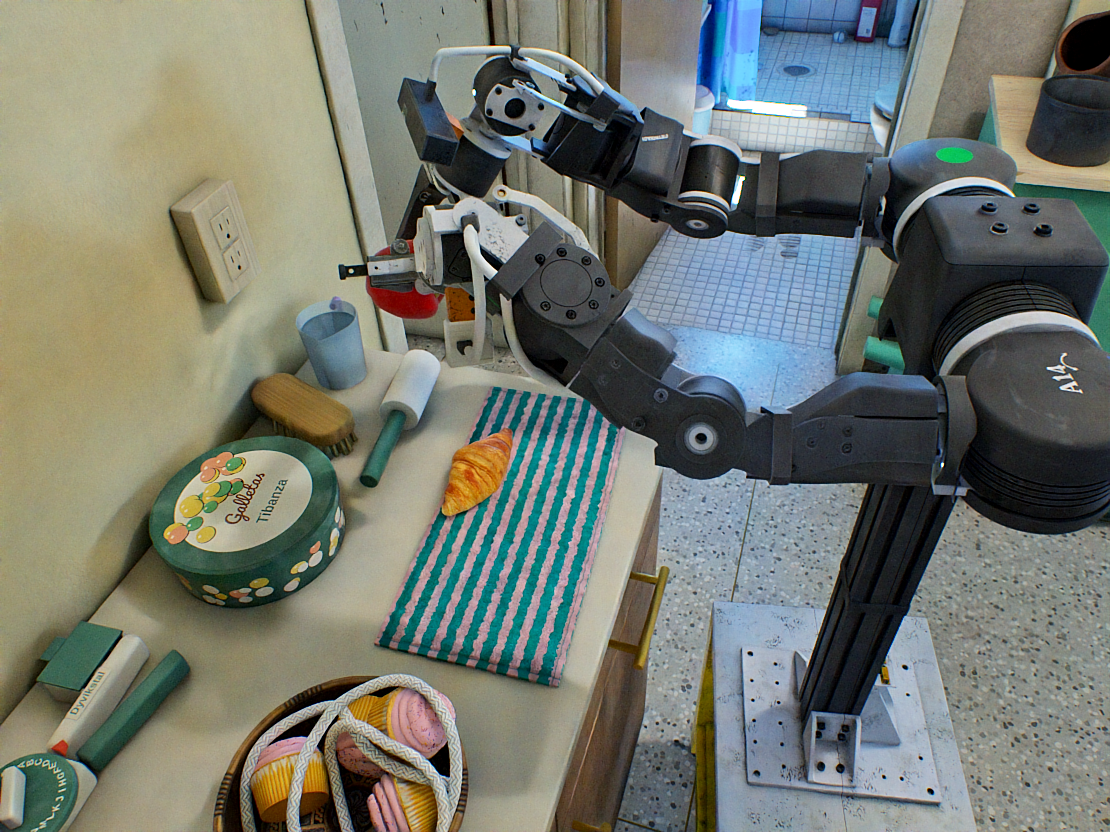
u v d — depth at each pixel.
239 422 1.029
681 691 1.682
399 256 0.694
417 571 0.862
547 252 0.563
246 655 0.802
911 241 0.670
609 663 0.950
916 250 0.656
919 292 0.642
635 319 0.578
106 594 0.867
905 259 0.683
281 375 1.043
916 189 0.718
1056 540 1.917
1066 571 1.854
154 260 0.843
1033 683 1.663
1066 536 1.924
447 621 0.816
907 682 1.157
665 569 0.973
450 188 0.783
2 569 0.739
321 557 0.858
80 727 0.722
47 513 0.775
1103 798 1.496
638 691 1.363
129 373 0.840
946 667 1.696
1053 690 1.650
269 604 0.845
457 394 1.070
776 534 1.964
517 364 2.467
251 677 0.785
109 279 0.793
